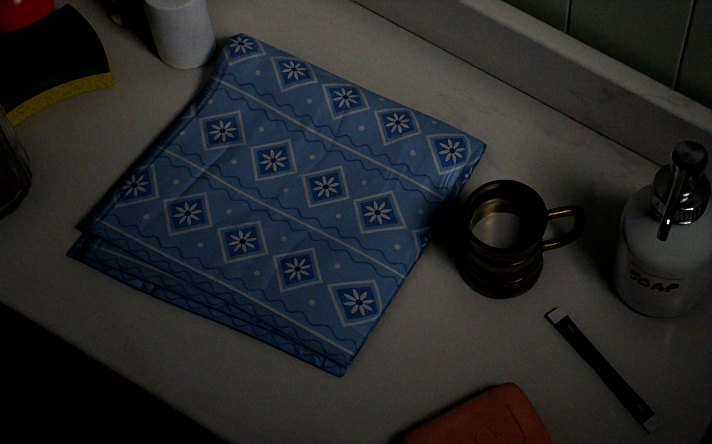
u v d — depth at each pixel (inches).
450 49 44.28
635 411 37.69
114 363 37.77
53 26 42.66
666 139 41.34
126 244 39.32
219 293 38.63
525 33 41.49
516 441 36.08
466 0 42.02
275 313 38.38
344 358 37.89
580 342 38.70
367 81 43.68
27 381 47.90
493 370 38.34
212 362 37.94
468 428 36.21
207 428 36.97
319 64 43.93
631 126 41.85
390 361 38.28
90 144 41.64
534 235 39.43
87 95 42.63
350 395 37.65
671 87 41.31
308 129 41.81
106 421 46.09
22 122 41.92
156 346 38.10
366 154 41.43
